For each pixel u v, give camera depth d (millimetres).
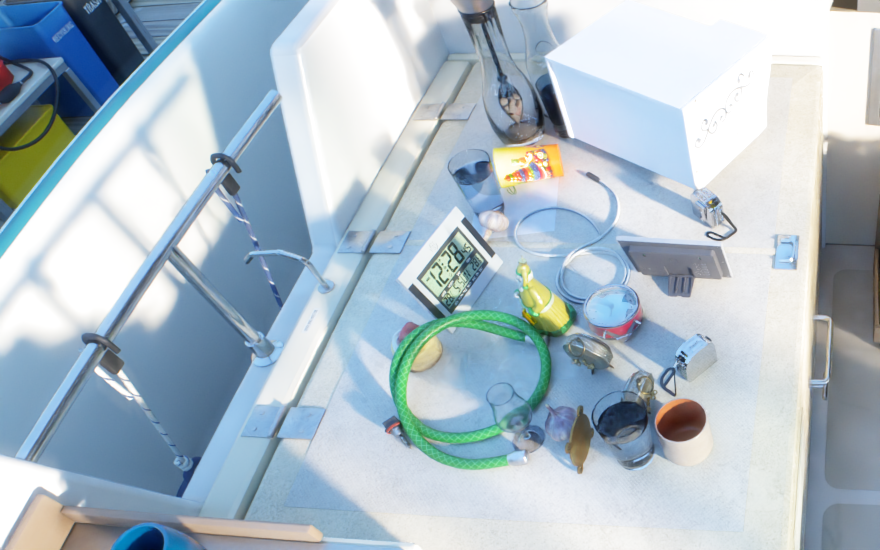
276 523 835
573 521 1091
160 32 3073
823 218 2219
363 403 1199
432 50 1703
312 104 1309
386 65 1527
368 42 1457
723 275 1351
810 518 1817
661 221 1440
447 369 1240
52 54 2475
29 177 2437
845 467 1895
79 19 2557
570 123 1502
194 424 1581
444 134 1591
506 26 1721
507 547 1068
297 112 1305
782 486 1130
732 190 1491
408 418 1145
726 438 1174
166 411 1502
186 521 833
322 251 1416
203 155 1563
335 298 1328
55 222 1241
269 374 1234
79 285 1285
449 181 1503
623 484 1126
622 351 1265
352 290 1361
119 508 947
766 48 1417
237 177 1670
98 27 2629
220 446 1173
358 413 1189
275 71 1275
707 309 1318
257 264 1756
